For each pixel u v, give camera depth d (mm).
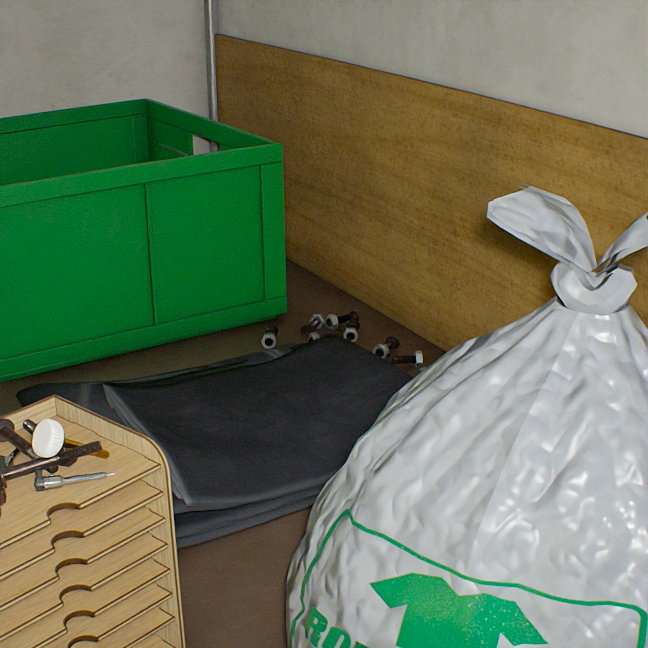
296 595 640
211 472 932
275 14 1464
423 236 1236
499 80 1066
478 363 597
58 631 648
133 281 1218
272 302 1323
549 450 548
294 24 1422
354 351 1126
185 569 843
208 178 1228
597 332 561
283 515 915
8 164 1489
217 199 1243
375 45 1256
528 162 1043
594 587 520
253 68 1544
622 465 530
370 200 1325
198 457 947
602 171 952
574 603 521
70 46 1555
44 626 653
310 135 1430
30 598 647
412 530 570
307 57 1396
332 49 1347
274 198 1278
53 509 635
